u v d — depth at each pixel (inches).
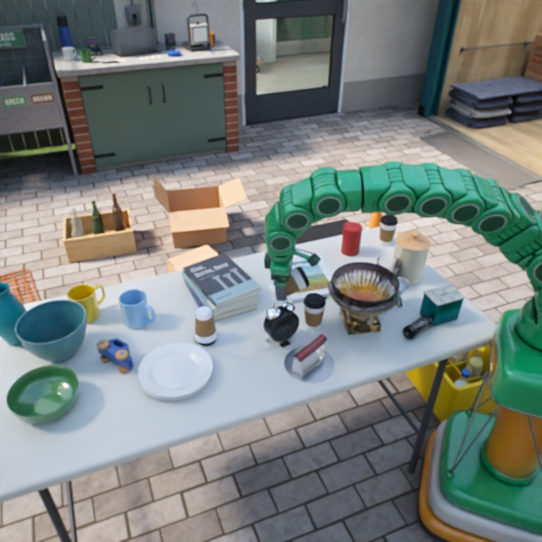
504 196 48.11
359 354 58.47
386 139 185.24
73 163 156.22
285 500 75.07
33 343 52.61
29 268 120.30
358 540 70.53
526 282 117.83
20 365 56.62
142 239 130.81
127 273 119.09
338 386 54.81
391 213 45.81
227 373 55.97
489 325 62.61
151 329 61.46
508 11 193.19
